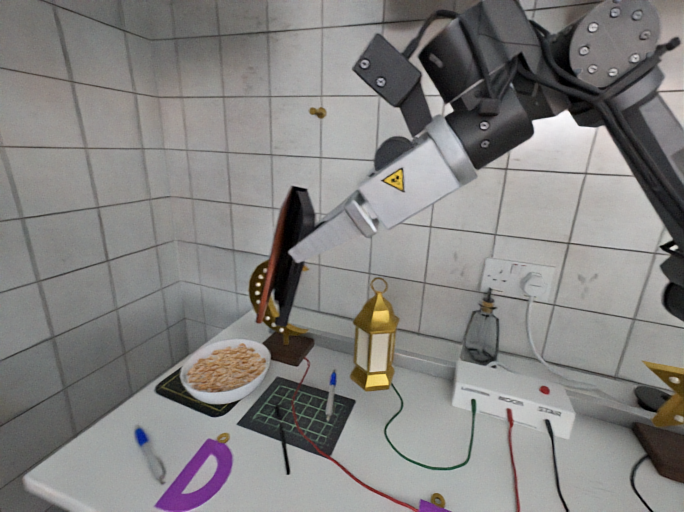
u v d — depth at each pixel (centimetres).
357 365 67.8
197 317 115.8
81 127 79.6
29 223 72.9
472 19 23.1
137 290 98.9
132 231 94.9
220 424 57.2
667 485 50.6
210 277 108.6
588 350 73.8
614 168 63.7
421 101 26.6
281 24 79.1
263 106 86.3
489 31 23.5
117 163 88.4
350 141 80.6
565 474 51.0
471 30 22.6
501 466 51.6
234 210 98.2
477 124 25.3
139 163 94.2
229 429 56.3
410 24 69.6
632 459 54.3
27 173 71.5
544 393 59.2
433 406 62.9
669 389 70.4
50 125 74.1
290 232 40.5
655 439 55.7
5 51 66.6
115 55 84.9
